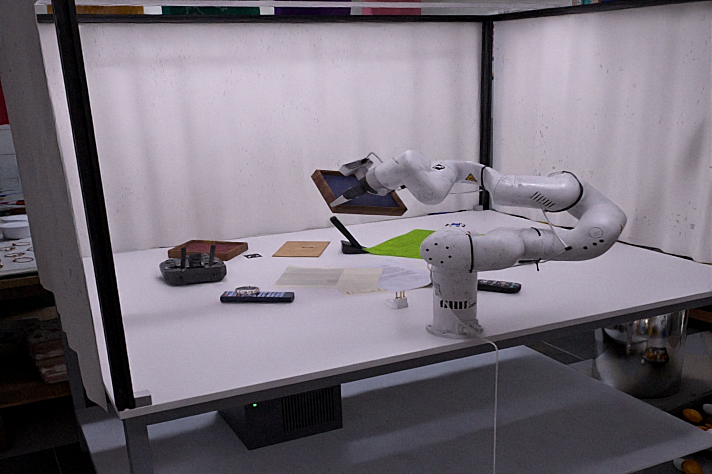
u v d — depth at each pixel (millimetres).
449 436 2318
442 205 3063
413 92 2857
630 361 2922
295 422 2306
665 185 2333
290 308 1907
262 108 2617
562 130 2655
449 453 2218
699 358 3330
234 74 2547
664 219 2357
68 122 2363
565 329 1788
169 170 2542
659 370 2911
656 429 2328
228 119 2579
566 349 3474
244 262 2368
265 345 1659
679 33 2181
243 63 2551
